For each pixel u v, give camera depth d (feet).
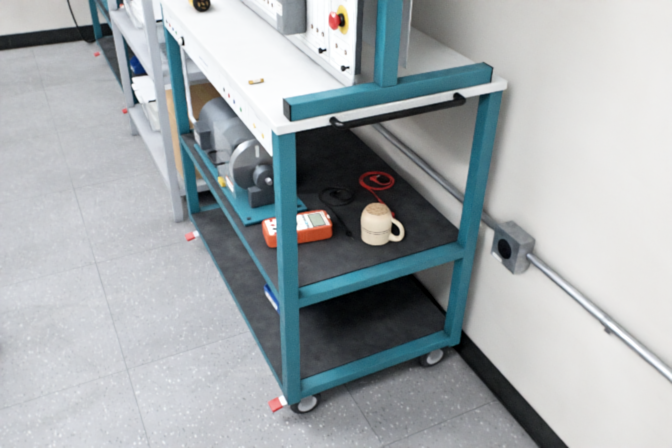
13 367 7.049
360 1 4.458
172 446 6.262
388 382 6.953
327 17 4.883
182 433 6.384
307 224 6.114
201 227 8.269
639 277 4.708
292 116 4.513
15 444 6.258
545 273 5.504
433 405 6.712
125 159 10.784
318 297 5.569
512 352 6.384
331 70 5.014
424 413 6.627
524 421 6.461
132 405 6.654
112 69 12.555
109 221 9.317
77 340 7.390
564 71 4.892
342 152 7.561
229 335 7.489
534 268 5.766
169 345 7.346
